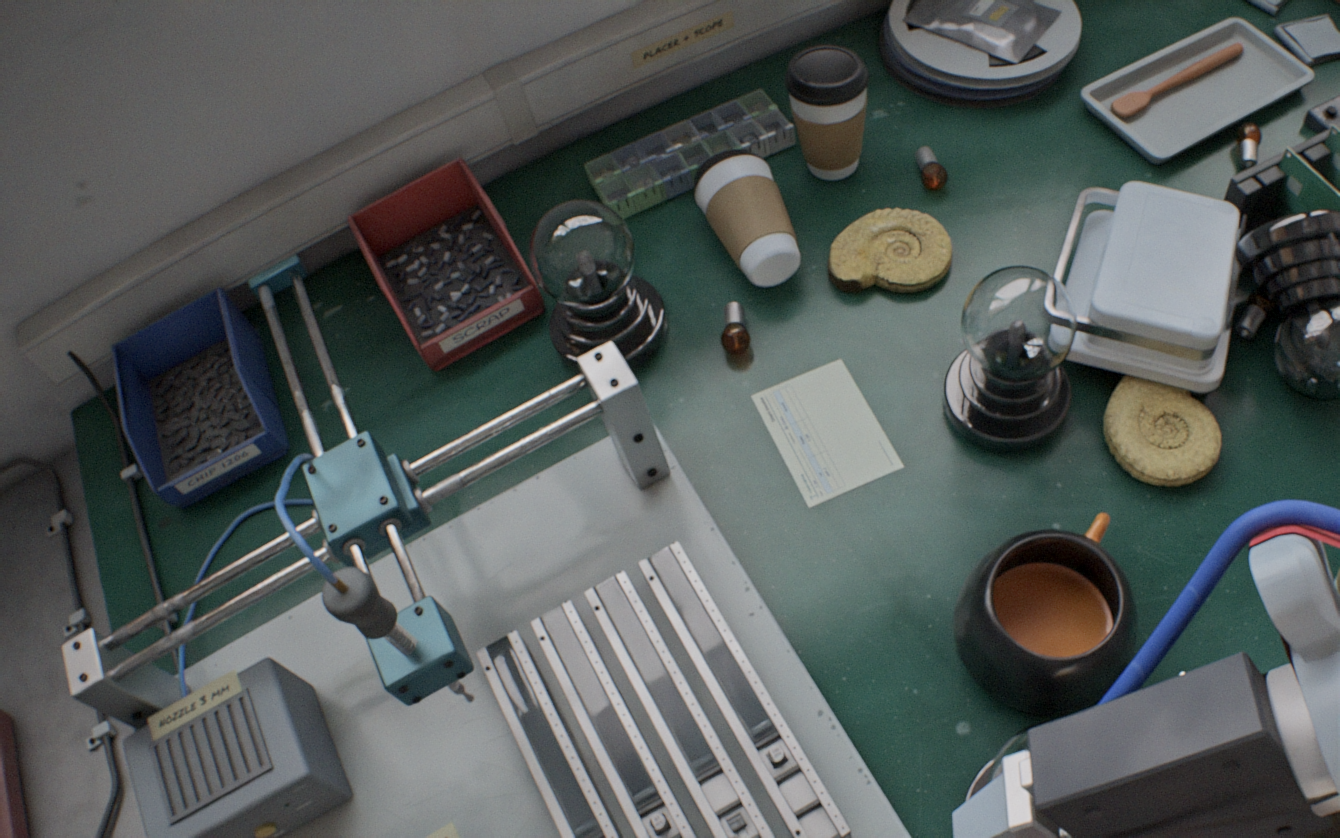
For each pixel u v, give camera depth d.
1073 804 0.353
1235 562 0.679
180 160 0.724
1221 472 0.710
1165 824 0.364
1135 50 0.917
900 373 0.766
